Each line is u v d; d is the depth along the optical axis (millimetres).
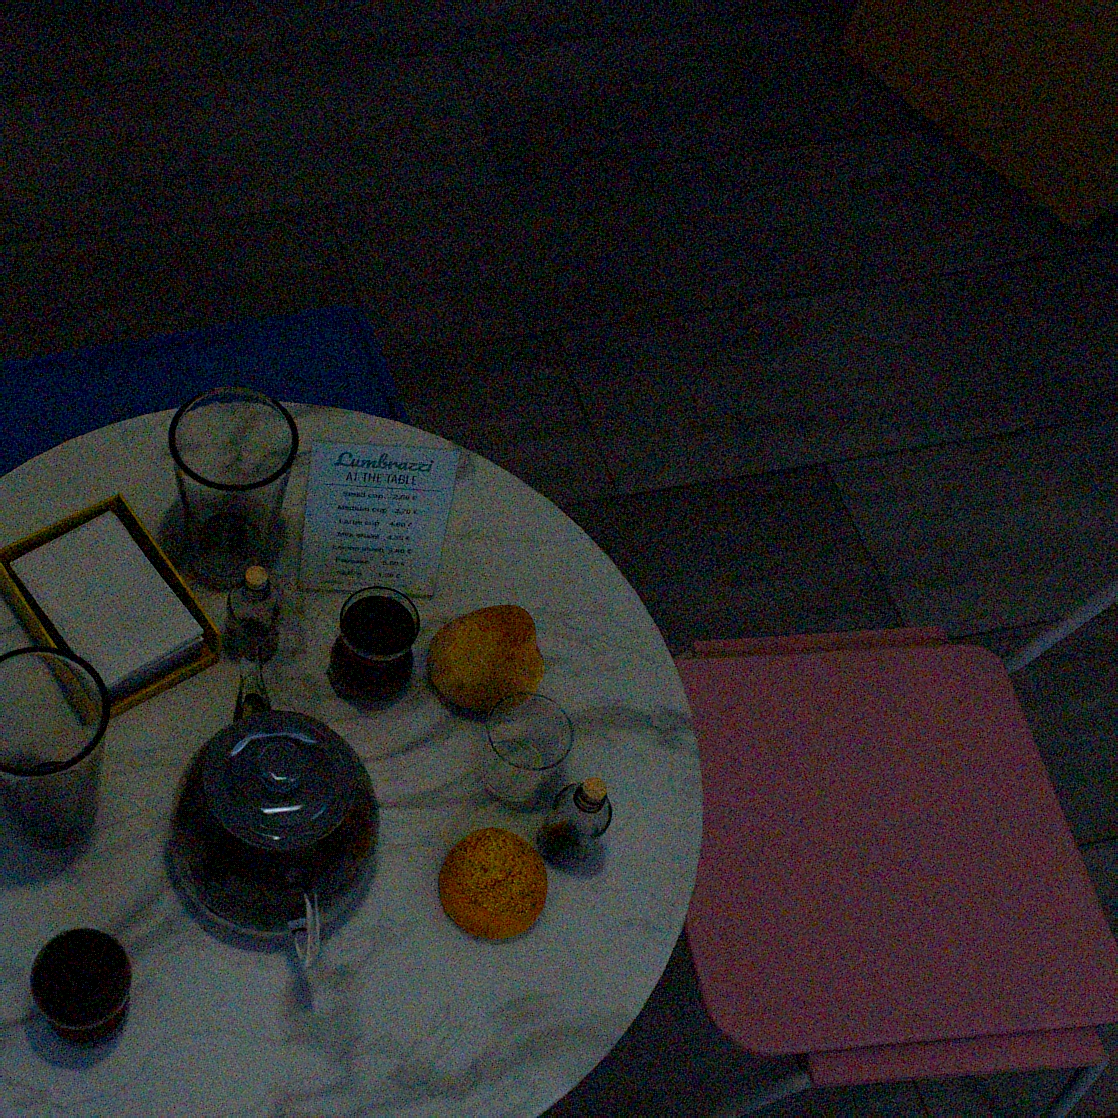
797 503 2197
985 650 1543
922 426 2285
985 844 1437
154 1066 998
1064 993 1372
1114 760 2031
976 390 2327
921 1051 1351
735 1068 1786
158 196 2390
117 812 1082
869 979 1362
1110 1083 1817
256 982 1030
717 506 2183
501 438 2212
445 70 2584
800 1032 1333
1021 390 2334
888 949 1377
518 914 1041
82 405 1784
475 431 2214
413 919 1061
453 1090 1006
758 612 2099
